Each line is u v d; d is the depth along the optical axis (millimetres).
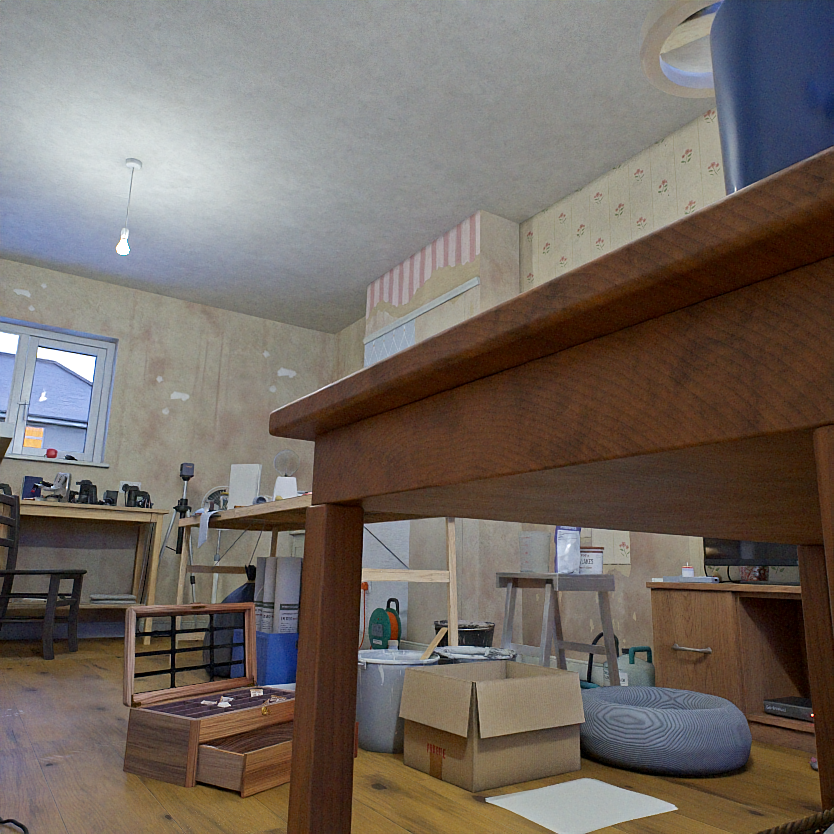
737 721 1805
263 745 1848
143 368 5253
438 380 395
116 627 4831
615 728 1804
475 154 3504
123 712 2348
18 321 4874
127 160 3616
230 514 2968
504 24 2673
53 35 2789
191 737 1589
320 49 2825
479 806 1488
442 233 4326
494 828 1361
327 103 3150
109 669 3307
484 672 1999
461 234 4156
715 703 1975
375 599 4395
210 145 3486
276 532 3884
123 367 5173
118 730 2090
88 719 2229
